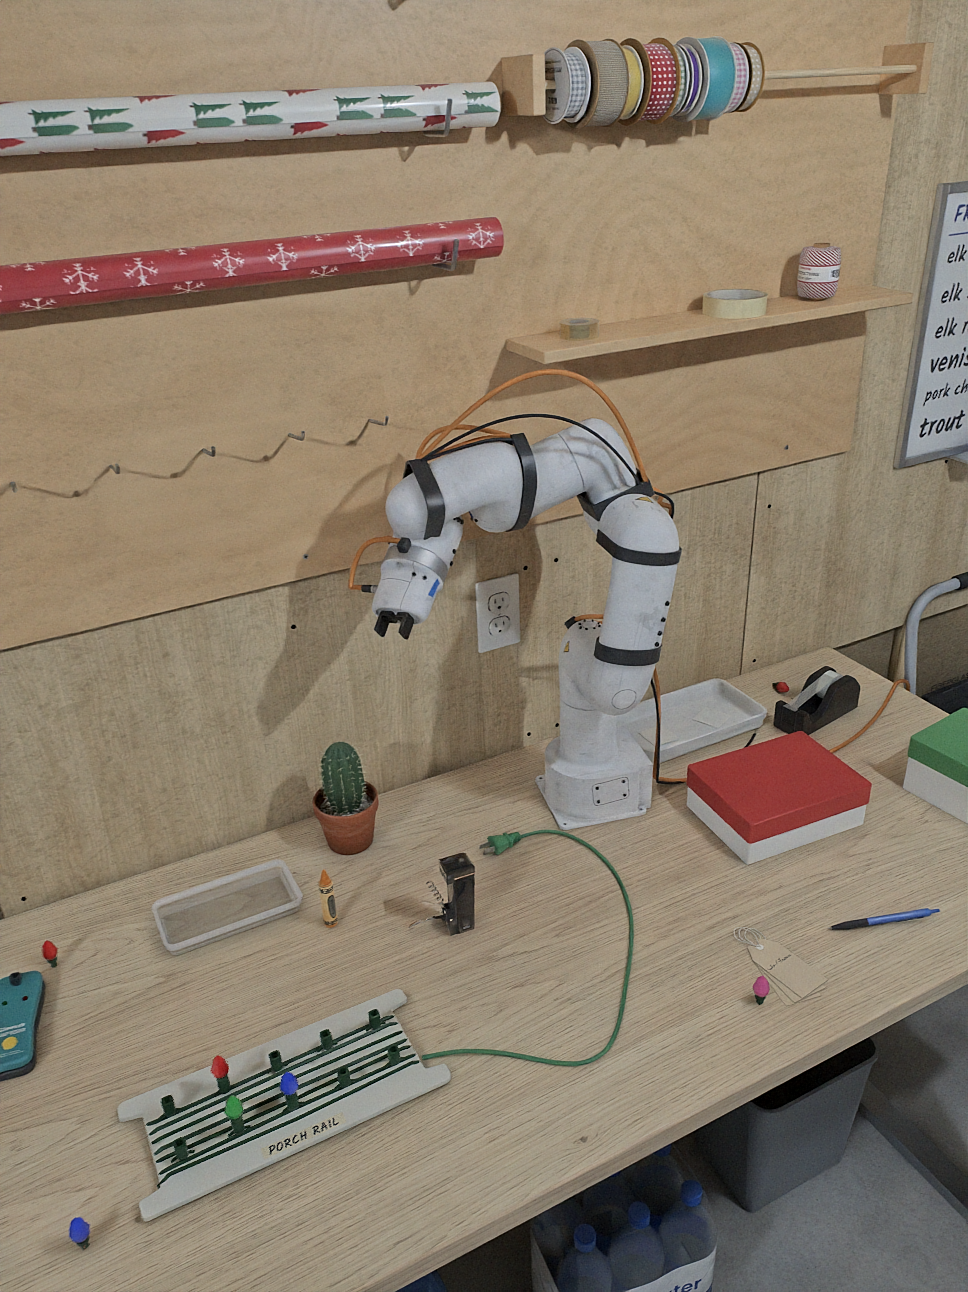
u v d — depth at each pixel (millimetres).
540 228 1279
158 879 1377
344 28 1084
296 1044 1113
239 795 1428
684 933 1250
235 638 1328
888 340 1647
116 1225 952
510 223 1258
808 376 1583
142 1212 951
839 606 1859
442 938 1259
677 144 1319
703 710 1683
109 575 1205
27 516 1136
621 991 1174
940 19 1443
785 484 1671
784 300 1468
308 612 1362
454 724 1555
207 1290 896
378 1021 1115
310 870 1380
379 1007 1154
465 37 1144
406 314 1244
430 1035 1130
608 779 1414
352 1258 916
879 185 1496
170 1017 1167
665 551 1188
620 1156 999
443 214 1214
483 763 1584
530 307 1316
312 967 1226
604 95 1142
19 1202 976
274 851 1418
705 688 1718
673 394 1478
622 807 1443
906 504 1830
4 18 948
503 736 1611
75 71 990
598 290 1352
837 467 1711
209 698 1345
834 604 1850
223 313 1145
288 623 1354
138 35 1002
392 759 1527
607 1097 1051
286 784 1457
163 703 1318
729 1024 1127
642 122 1284
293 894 1329
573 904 1302
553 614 1557
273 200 1121
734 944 1231
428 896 1326
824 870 1339
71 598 1196
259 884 1360
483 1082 1073
